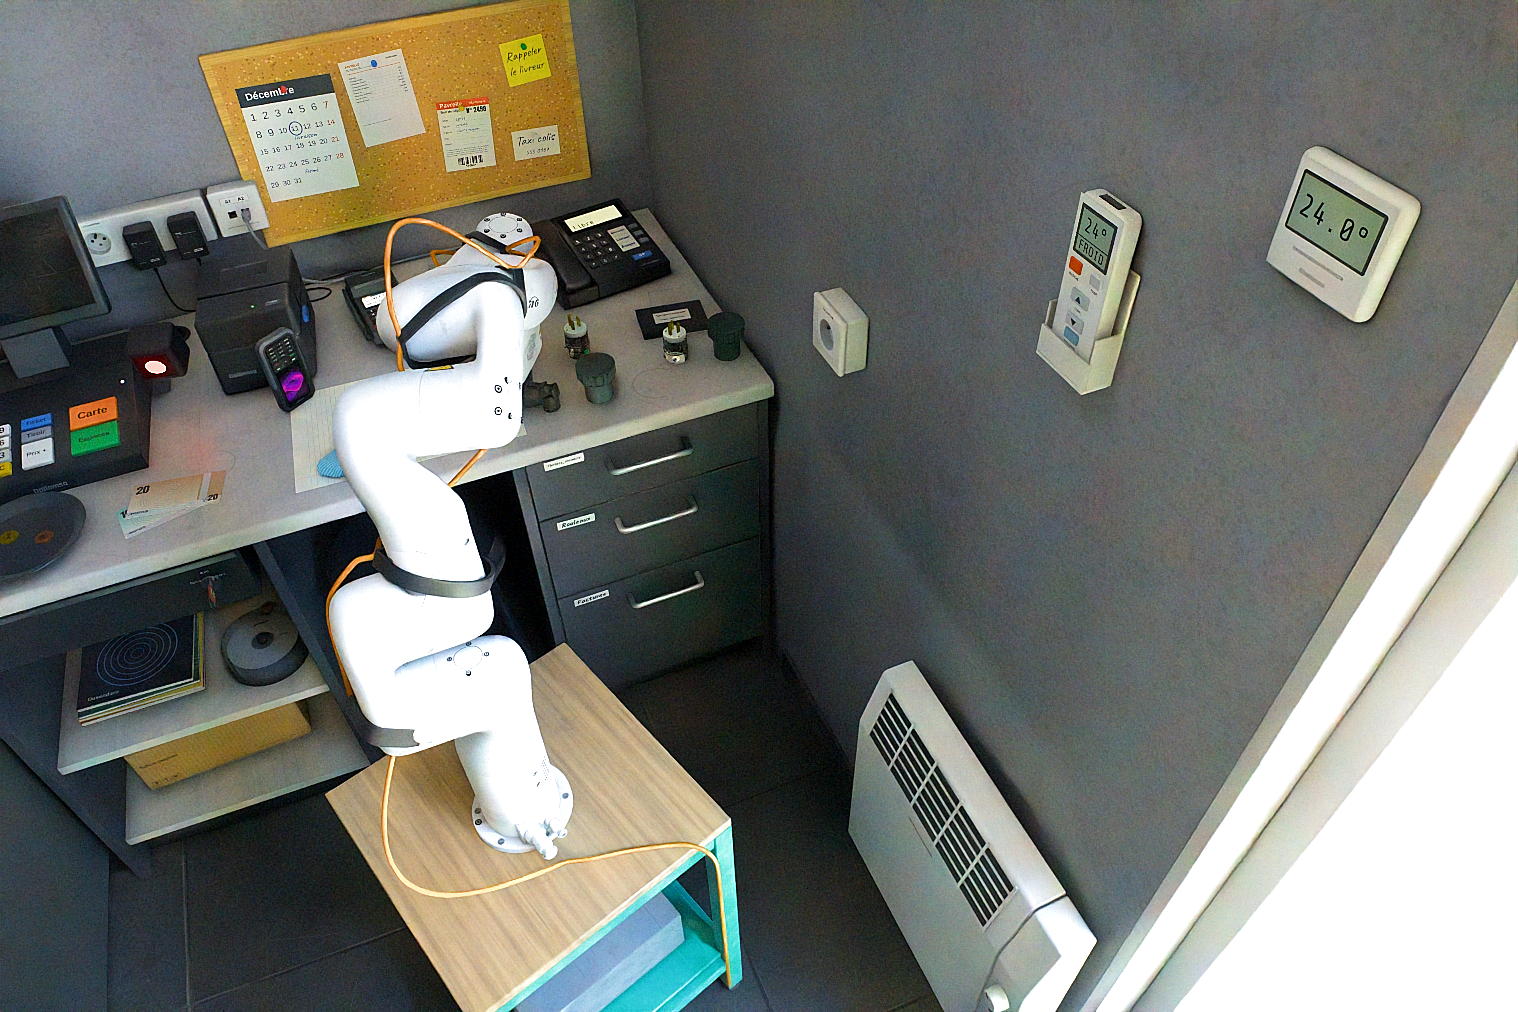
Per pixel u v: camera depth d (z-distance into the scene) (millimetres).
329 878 1771
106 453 1425
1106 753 992
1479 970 1603
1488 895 1695
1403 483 583
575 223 1801
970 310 995
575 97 1789
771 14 1224
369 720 995
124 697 1613
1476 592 640
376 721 989
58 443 1428
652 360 1611
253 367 1546
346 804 1259
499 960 1117
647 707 2028
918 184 1017
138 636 1702
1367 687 751
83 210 1589
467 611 985
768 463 1711
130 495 1408
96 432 1435
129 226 1589
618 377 1581
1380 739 752
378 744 996
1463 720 1956
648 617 1844
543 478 1530
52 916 1458
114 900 1739
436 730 1018
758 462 1700
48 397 1470
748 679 2073
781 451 1692
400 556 947
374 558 976
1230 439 710
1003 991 1175
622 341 1651
